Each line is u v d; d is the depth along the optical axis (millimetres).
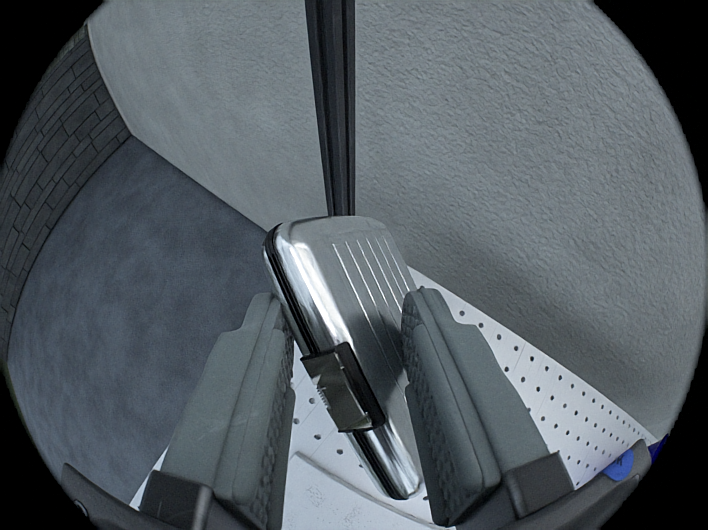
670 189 135
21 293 1067
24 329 947
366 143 444
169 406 884
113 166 1484
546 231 338
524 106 233
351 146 209
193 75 551
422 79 289
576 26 110
